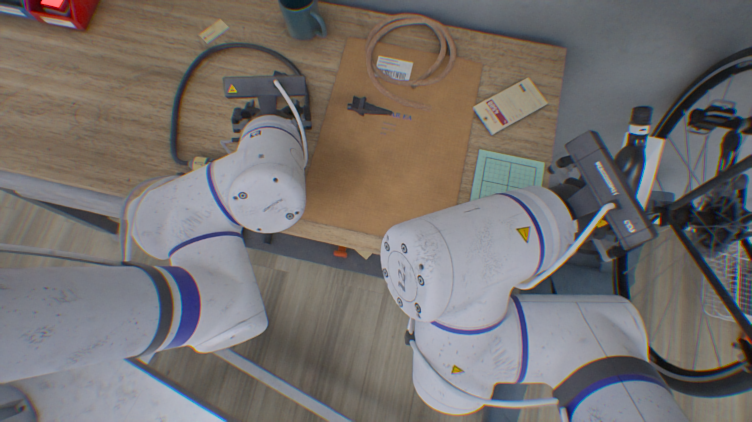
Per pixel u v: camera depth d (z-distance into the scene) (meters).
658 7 0.865
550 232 0.467
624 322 0.495
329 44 0.994
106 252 1.774
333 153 0.915
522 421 1.604
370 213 0.879
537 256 0.460
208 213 0.617
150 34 1.000
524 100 0.947
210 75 0.970
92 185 0.898
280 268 1.758
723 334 1.691
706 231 0.904
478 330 0.465
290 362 1.659
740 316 0.693
